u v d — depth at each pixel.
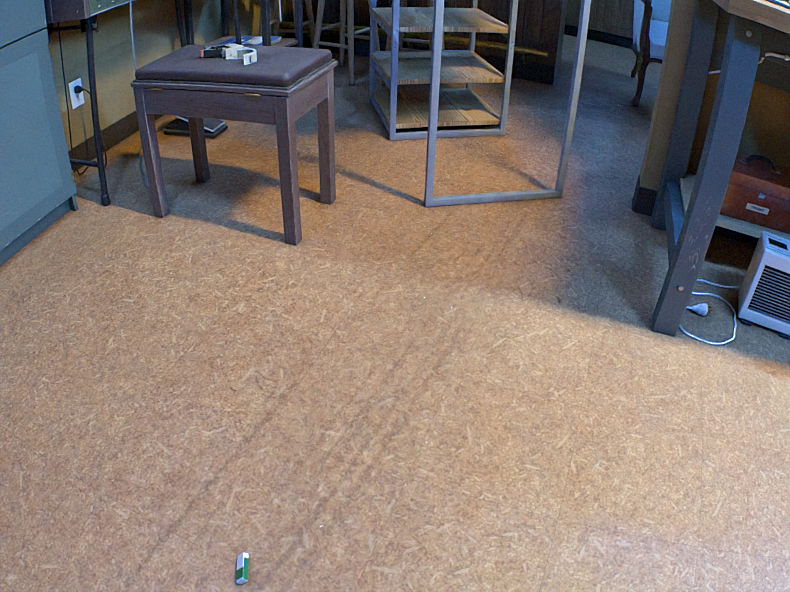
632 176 2.200
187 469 1.090
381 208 1.911
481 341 1.422
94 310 1.464
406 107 2.490
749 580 0.864
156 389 1.256
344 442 1.171
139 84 1.559
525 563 0.951
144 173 2.102
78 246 1.710
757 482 1.053
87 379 1.262
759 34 0.942
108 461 1.082
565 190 2.064
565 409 1.249
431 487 1.088
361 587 0.912
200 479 1.074
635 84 3.287
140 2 2.198
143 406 1.212
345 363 1.352
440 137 2.385
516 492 1.078
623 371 1.343
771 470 1.074
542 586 0.911
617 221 1.906
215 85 1.493
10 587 0.801
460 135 2.398
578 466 1.124
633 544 0.967
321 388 1.287
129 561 0.905
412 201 1.953
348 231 1.796
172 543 0.950
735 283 1.645
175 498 1.032
